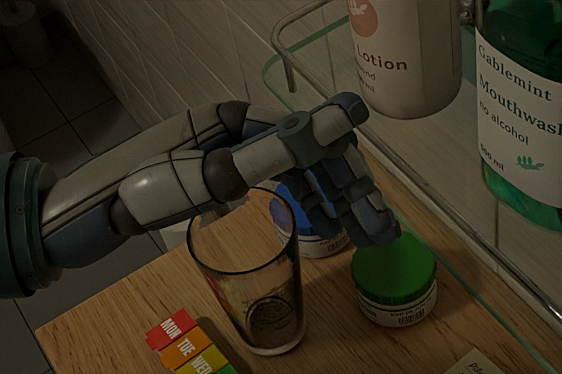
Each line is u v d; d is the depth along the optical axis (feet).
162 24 5.026
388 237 1.419
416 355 2.784
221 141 1.352
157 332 2.880
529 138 1.643
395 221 1.368
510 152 1.718
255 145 1.298
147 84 6.254
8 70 8.115
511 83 1.592
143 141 1.361
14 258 1.362
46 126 7.594
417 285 2.729
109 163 1.359
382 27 1.857
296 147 1.287
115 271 6.556
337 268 3.024
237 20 3.861
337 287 2.979
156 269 3.140
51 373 6.115
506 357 2.733
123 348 2.965
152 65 5.801
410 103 1.998
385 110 2.040
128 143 1.375
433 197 1.759
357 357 2.811
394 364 2.777
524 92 1.576
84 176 1.363
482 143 1.801
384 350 2.811
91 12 6.672
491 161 1.798
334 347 2.845
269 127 1.353
